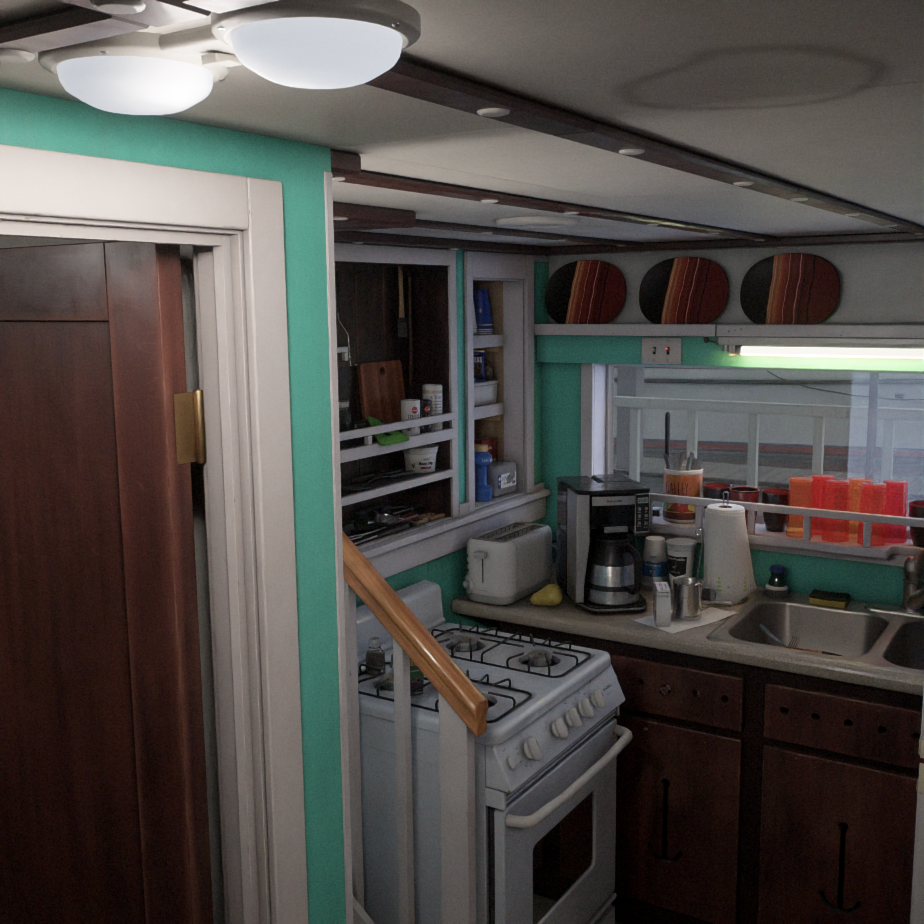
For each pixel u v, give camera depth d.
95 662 1.244
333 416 1.218
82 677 1.263
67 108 0.890
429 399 3.066
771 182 1.513
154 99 0.710
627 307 3.443
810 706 2.662
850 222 2.477
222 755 1.188
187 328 1.258
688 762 2.865
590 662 2.632
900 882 2.599
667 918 2.987
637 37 0.699
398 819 2.274
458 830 2.186
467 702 2.116
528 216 2.191
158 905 1.223
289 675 1.168
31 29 0.629
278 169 1.114
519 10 0.630
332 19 0.595
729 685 2.771
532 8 0.626
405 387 3.158
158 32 0.672
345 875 1.304
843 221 2.442
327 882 1.275
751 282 3.194
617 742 2.610
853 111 0.988
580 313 3.504
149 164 0.953
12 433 1.279
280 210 1.102
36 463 1.259
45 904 1.377
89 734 1.270
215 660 1.179
